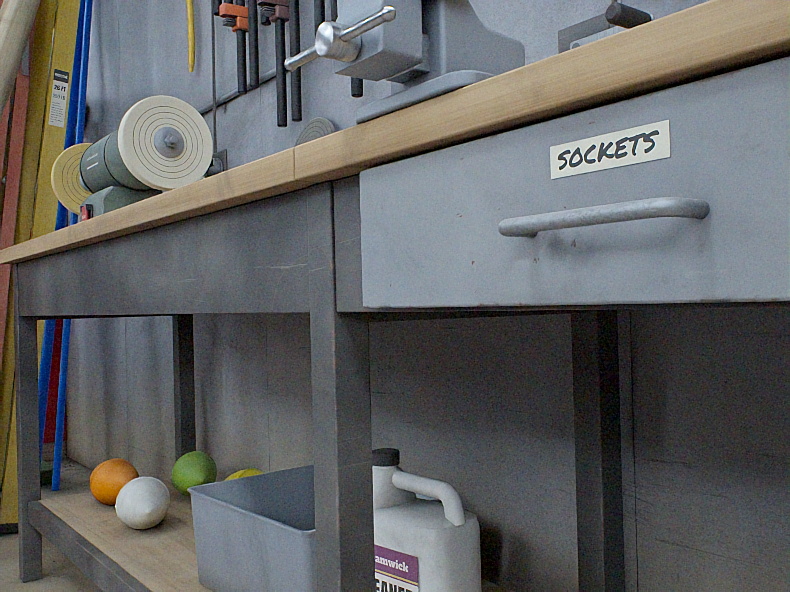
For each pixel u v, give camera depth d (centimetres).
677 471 115.5
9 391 262.6
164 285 126.0
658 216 46.2
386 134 71.7
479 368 149.3
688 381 113.8
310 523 163.6
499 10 143.5
